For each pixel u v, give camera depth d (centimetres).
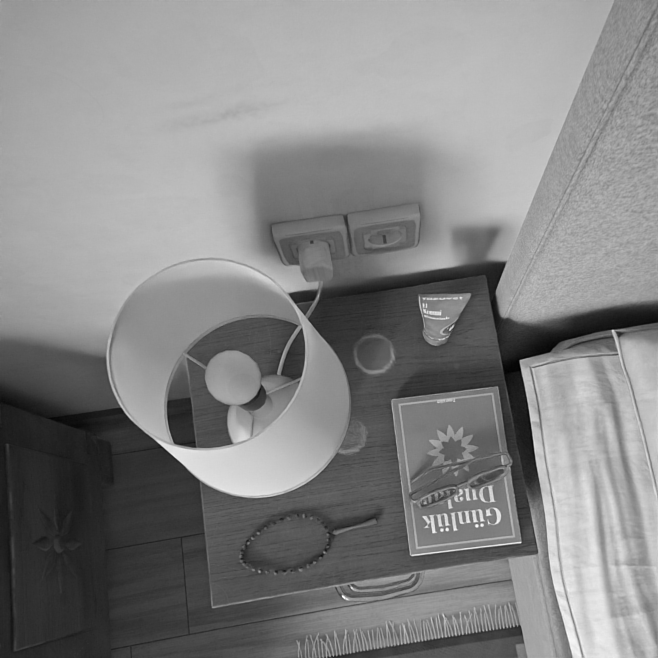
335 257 82.4
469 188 74.6
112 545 142.6
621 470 86.7
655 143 54.8
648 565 84.9
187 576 141.5
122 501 144.1
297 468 66.7
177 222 72.2
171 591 141.0
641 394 81.3
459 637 139.1
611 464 86.8
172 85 53.1
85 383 121.4
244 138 60.2
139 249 76.7
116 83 52.3
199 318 70.1
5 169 60.6
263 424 75.0
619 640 83.4
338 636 139.3
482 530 84.9
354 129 61.3
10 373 110.9
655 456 80.2
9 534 104.0
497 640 138.8
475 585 141.0
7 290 82.5
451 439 86.9
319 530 87.5
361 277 93.3
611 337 92.4
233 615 140.1
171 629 139.7
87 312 91.5
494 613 140.1
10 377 112.7
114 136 57.9
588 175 58.8
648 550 85.2
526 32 53.7
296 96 56.1
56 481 119.0
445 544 84.6
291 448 60.8
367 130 61.7
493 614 140.0
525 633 130.4
